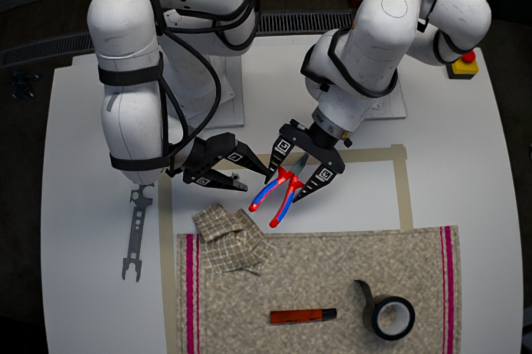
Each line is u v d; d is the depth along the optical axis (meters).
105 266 0.828
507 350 0.768
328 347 0.783
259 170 0.706
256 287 0.816
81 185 0.873
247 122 0.908
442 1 0.446
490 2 1.678
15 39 1.801
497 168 0.881
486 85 0.937
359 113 0.653
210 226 0.823
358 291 0.812
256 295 0.812
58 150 0.894
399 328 0.736
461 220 0.851
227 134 0.644
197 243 0.838
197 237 0.841
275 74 0.938
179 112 0.489
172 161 0.600
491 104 0.923
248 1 0.500
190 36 0.642
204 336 0.790
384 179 0.875
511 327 0.783
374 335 0.788
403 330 0.717
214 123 0.891
